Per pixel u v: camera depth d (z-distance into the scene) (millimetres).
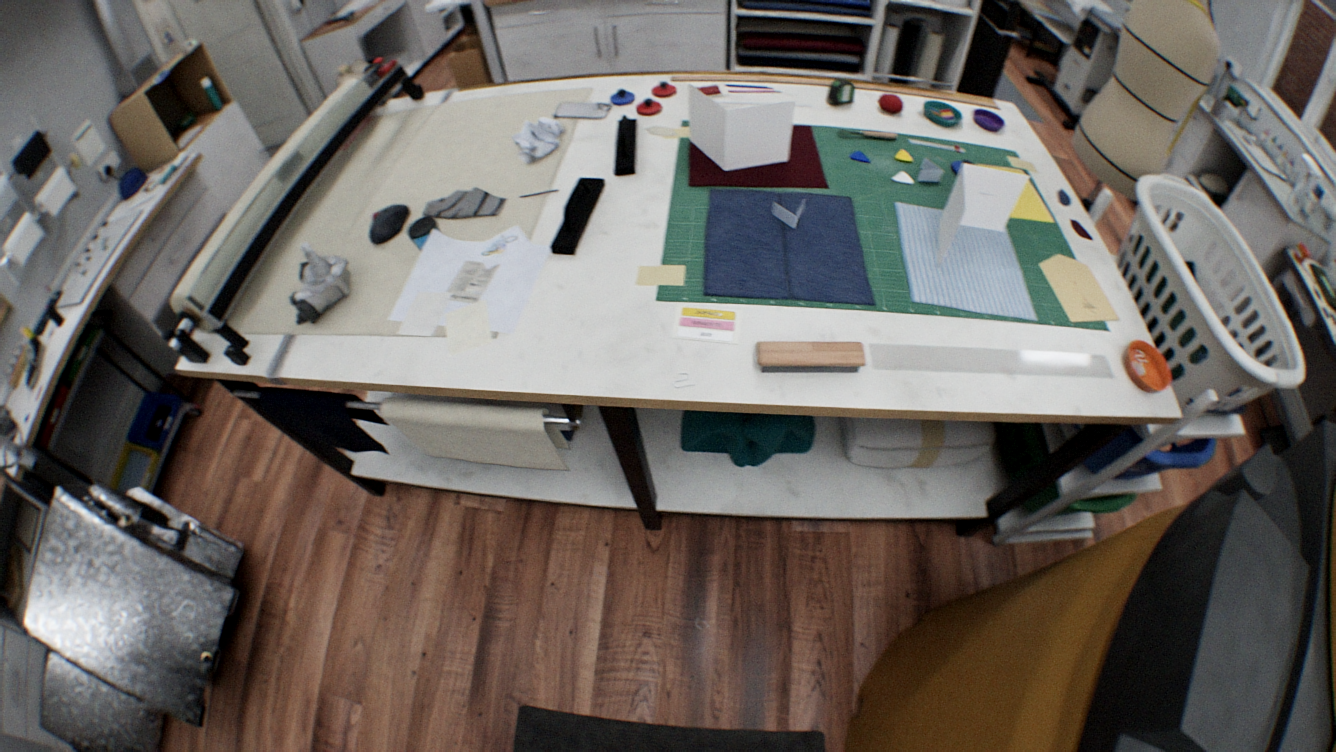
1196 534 393
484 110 1290
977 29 2158
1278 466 415
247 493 1665
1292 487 374
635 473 1137
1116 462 908
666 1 2060
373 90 1175
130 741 848
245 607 1411
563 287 893
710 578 1478
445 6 2061
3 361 894
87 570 774
